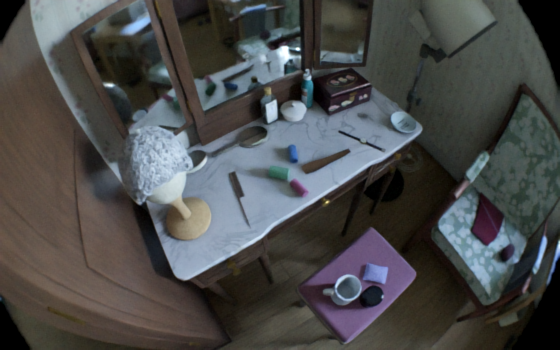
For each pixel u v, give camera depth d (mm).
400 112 985
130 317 407
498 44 854
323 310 862
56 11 382
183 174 586
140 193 516
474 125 1312
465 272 920
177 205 700
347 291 888
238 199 828
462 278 957
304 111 991
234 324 1250
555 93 519
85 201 483
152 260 767
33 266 204
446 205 964
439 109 1539
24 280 172
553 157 623
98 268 395
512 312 735
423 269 1319
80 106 626
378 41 1150
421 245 1409
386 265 934
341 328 813
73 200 430
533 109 709
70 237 352
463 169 1547
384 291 874
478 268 869
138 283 548
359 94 1002
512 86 900
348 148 901
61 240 316
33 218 251
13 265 157
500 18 725
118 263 501
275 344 1174
